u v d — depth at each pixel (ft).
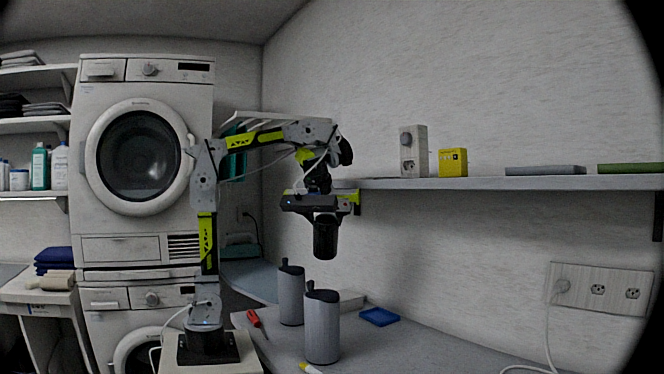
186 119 3.918
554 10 1.543
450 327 2.509
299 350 2.420
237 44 6.119
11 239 3.805
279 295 2.963
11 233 3.813
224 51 5.989
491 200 2.223
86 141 3.174
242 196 6.218
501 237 2.134
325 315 2.152
